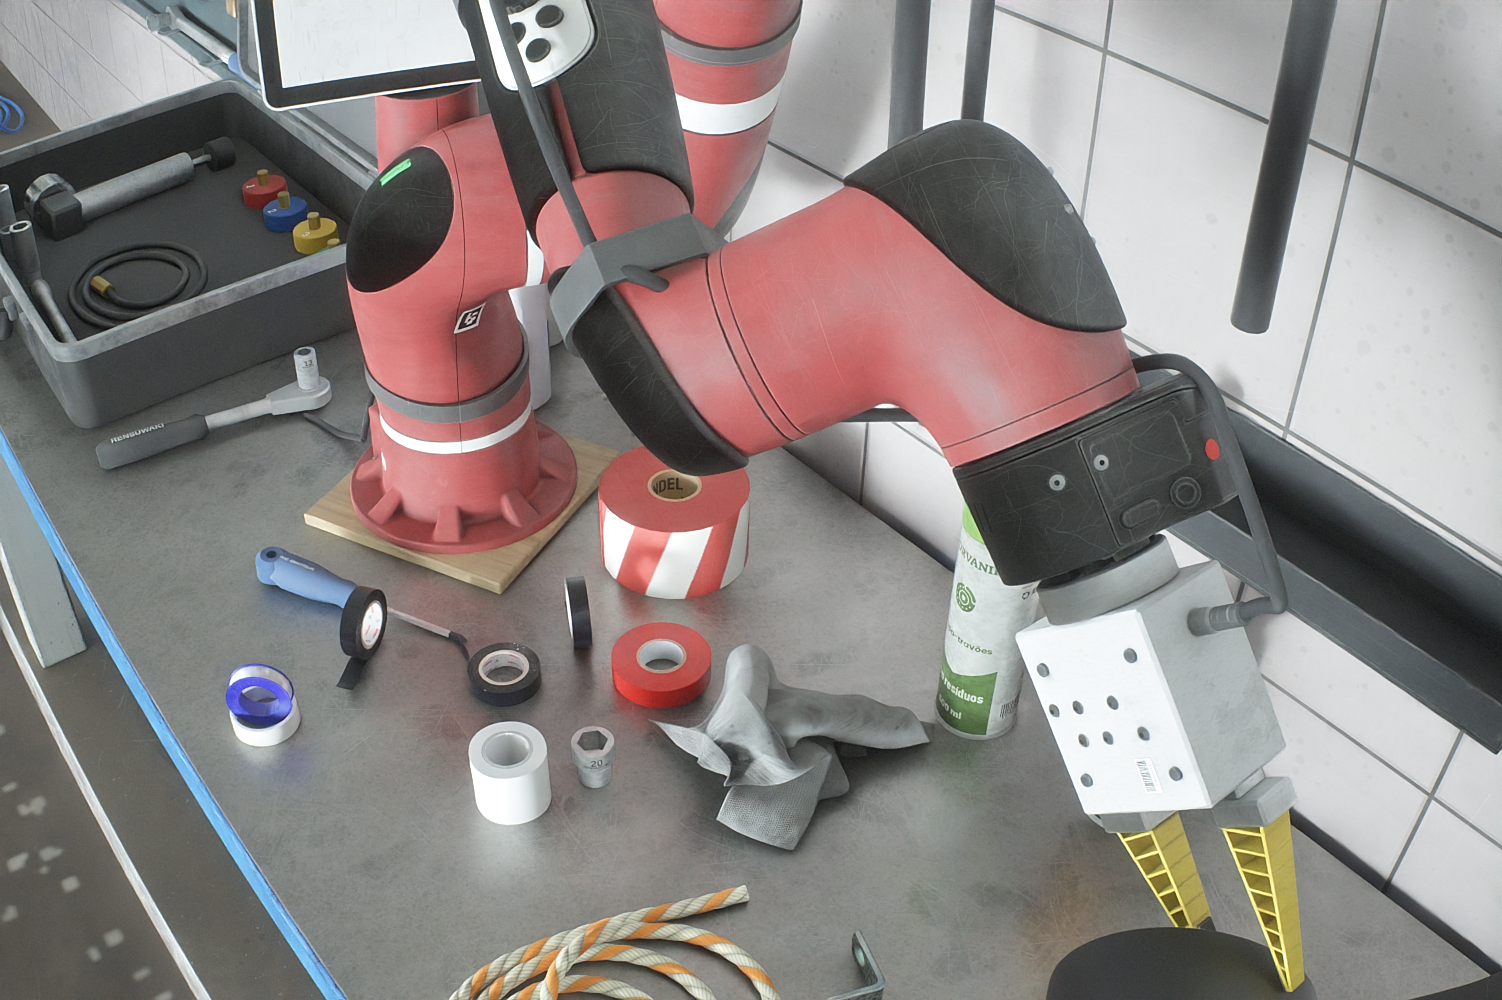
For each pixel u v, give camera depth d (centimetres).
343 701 115.5
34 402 148.1
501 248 107.1
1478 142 76.4
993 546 58.1
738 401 58.0
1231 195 92.6
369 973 95.3
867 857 104.7
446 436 124.9
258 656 119.1
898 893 102.1
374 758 110.8
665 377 58.2
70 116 356.6
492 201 105.2
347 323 158.5
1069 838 106.1
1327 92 83.5
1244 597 105.1
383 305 113.5
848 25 115.5
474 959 96.7
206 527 132.2
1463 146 77.3
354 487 133.7
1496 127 75.0
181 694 115.2
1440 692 83.0
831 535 133.3
